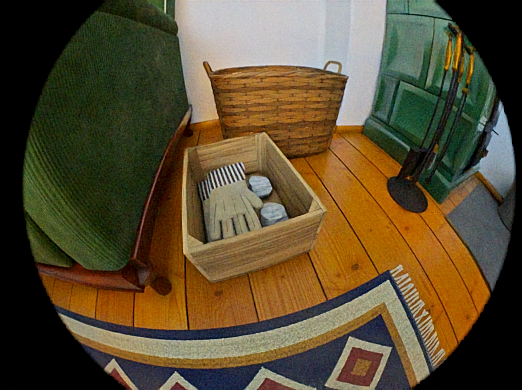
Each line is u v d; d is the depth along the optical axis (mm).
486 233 310
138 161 264
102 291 247
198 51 625
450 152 404
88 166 130
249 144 501
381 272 321
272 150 453
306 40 700
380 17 440
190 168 424
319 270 343
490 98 196
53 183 75
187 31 537
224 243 236
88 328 151
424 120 493
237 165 495
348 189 534
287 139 589
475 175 567
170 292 292
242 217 364
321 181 565
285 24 622
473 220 375
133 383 102
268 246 286
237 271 316
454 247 321
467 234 338
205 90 771
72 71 74
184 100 656
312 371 178
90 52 93
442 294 233
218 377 167
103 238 143
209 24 545
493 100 196
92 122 133
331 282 320
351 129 845
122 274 168
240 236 245
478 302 154
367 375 149
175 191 529
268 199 493
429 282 270
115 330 183
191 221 296
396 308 243
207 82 746
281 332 242
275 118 519
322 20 617
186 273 332
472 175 498
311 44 719
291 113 518
